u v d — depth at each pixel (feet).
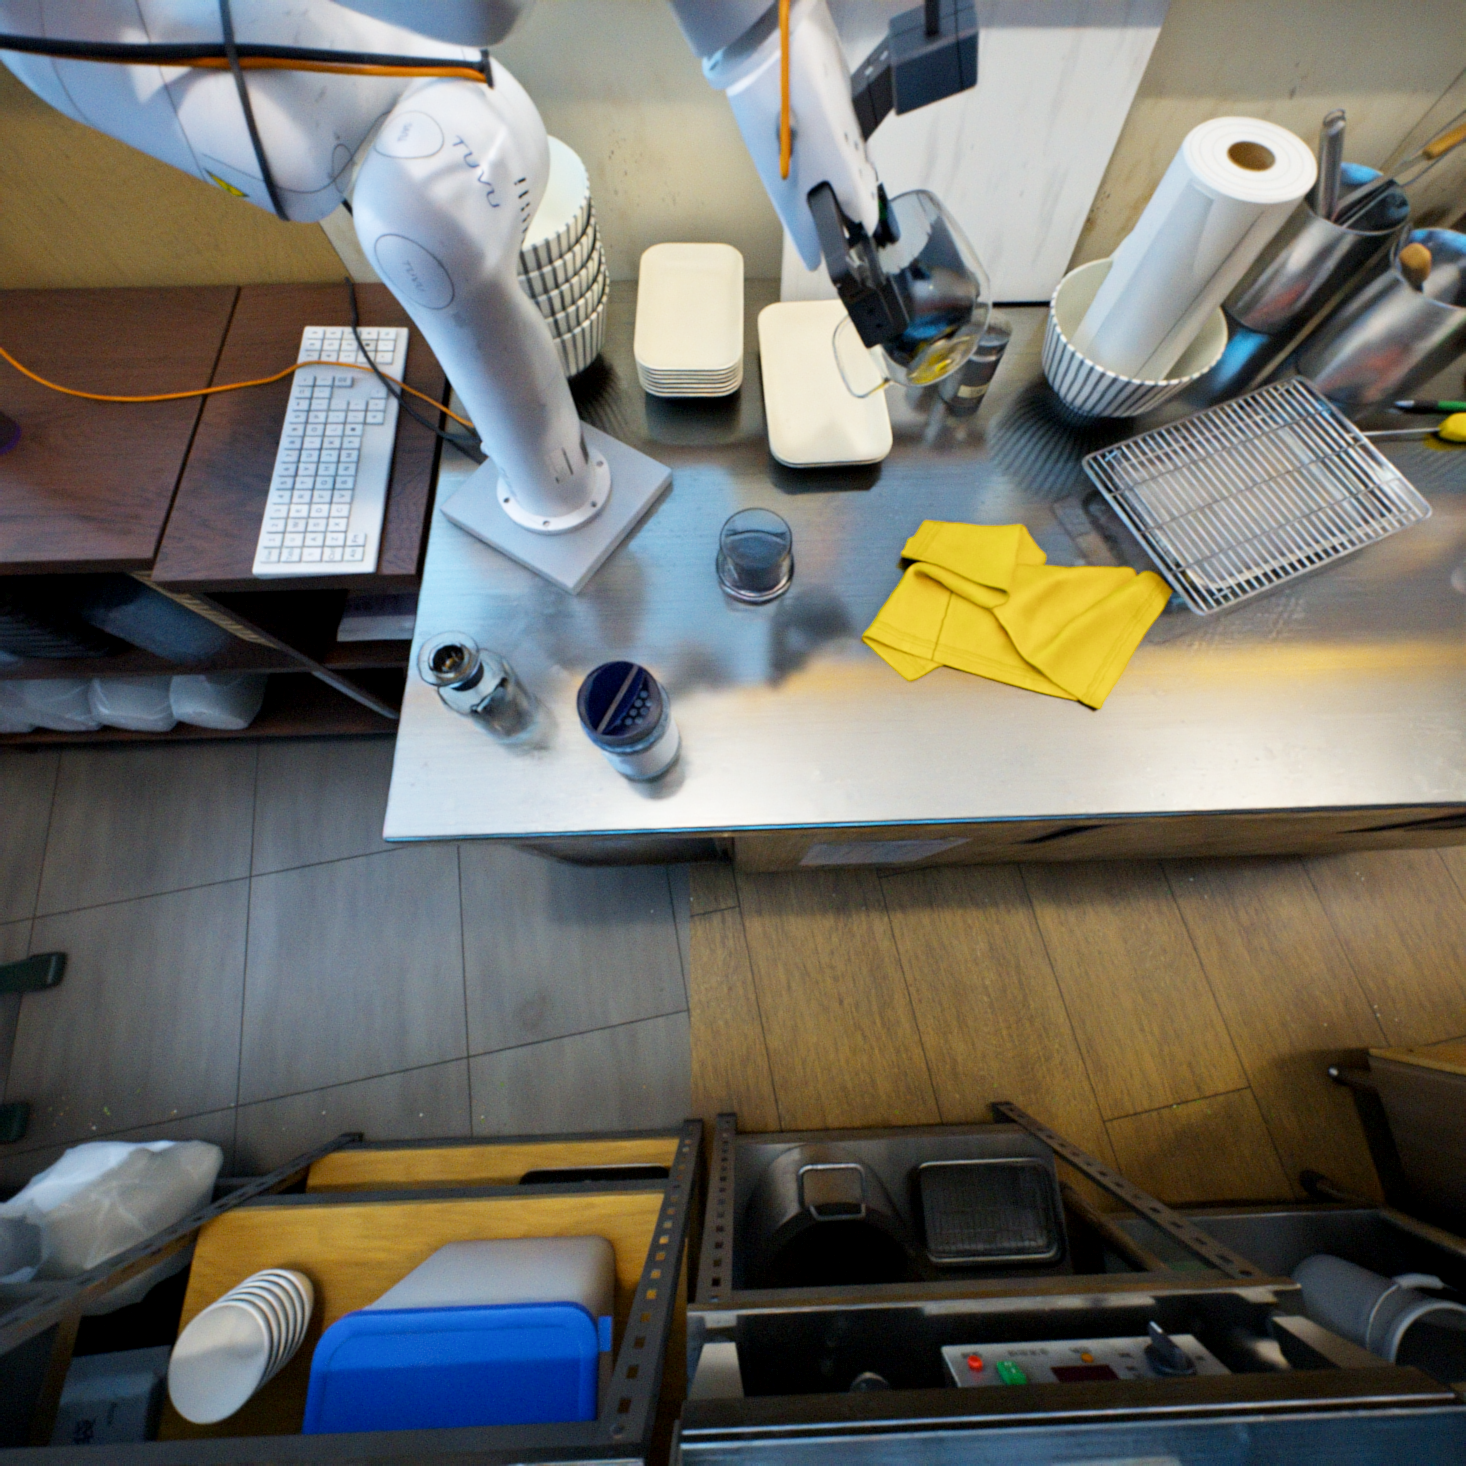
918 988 4.136
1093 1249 3.678
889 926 4.263
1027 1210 3.271
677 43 1.931
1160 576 2.146
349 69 1.170
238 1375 2.405
